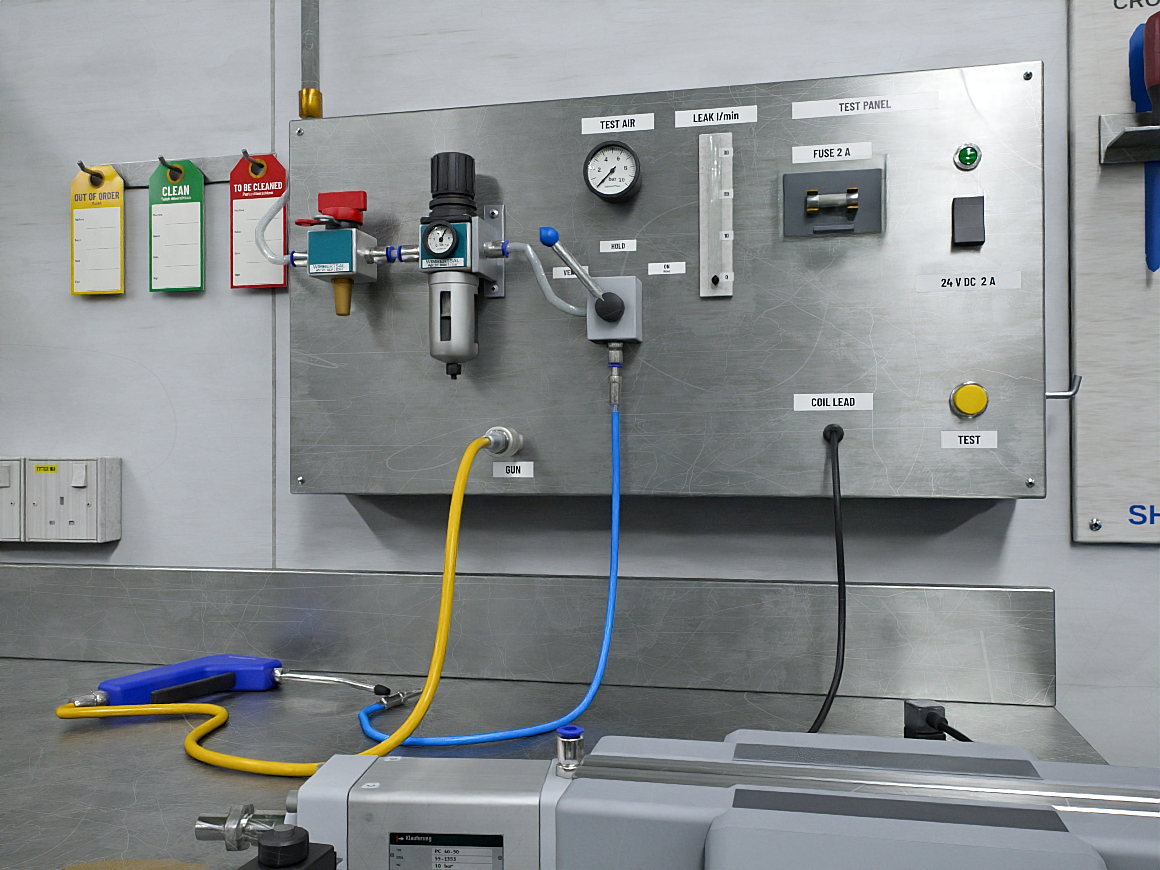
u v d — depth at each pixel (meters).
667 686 0.842
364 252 0.836
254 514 1.009
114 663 0.951
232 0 1.018
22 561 1.066
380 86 0.983
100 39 1.050
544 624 0.865
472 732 0.715
